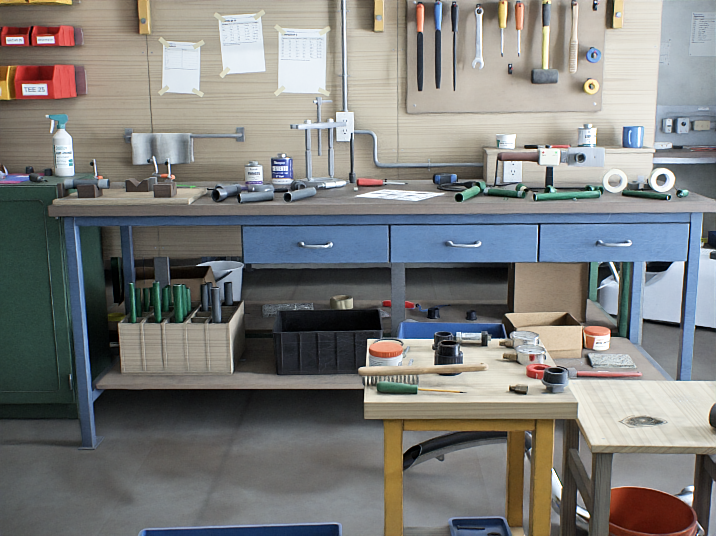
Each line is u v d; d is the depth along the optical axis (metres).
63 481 2.778
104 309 3.582
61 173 3.347
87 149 3.491
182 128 3.463
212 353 3.127
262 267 5.946
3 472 2.848
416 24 3.340
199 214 2.814
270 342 3.526
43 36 3.225
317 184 3.190
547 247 2.837
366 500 2.629
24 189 3.065
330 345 3.096
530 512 1.746
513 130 3.430
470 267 5.907
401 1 3.339
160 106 3.447
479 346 1.992
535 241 2.834
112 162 3.499
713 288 4.293
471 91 3.387
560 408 1.644
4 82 3.195
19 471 2.854
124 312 4.018
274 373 3.148
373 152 3.434
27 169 3.440
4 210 3.083
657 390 1.975
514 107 3.395
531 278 3.741
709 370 3.769
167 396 3.527
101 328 3.543
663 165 5.728
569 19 3.320
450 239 2.840
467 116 3.423
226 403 3.442
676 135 5.518
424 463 2.880
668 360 3.910
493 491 2.678
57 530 2.472
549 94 3.381
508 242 2.837
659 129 5.513
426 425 1.690
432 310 3.846
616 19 3.295
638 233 2.820
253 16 3.364
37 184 3.096
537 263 3.725
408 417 1.656
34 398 3.230
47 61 3.422
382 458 2.922
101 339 3.542
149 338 3.121
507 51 3.351
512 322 3.449
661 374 3.091
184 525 2.492
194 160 3.489
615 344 3.448
